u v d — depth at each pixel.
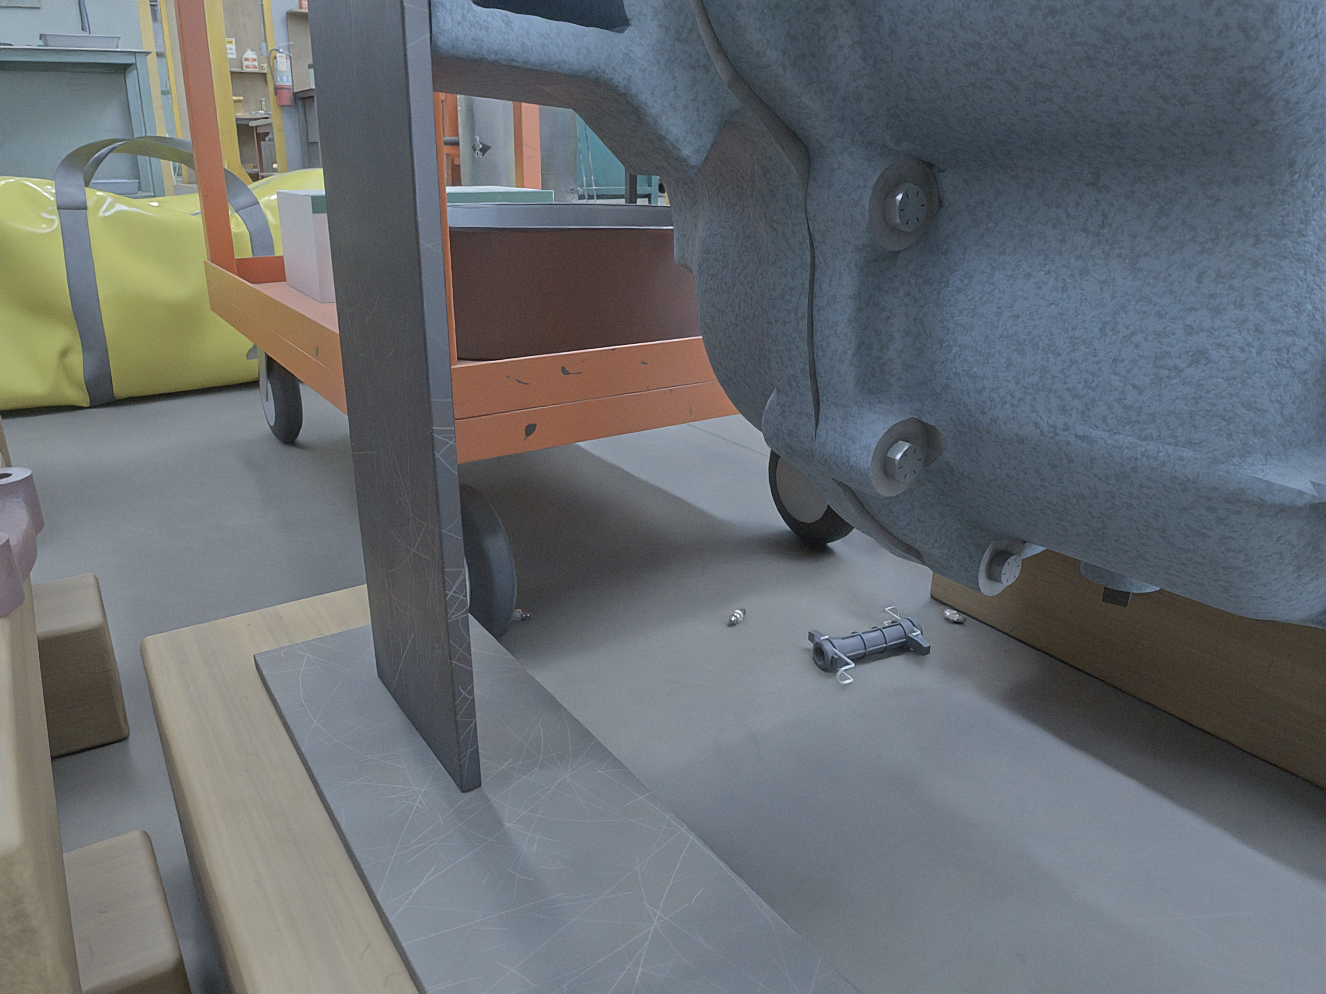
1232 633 0.593
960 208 0.324
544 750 0.355
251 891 0.293
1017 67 0.260
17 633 0.411
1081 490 0.315
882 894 0.484
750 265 0.412
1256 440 0.260
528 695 0.391
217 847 0.312
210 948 0.441
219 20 10.643
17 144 4.738
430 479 0.292
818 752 0.601
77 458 1.156
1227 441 0.264
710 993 0.251
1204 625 0.608
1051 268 0.298
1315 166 0.237
